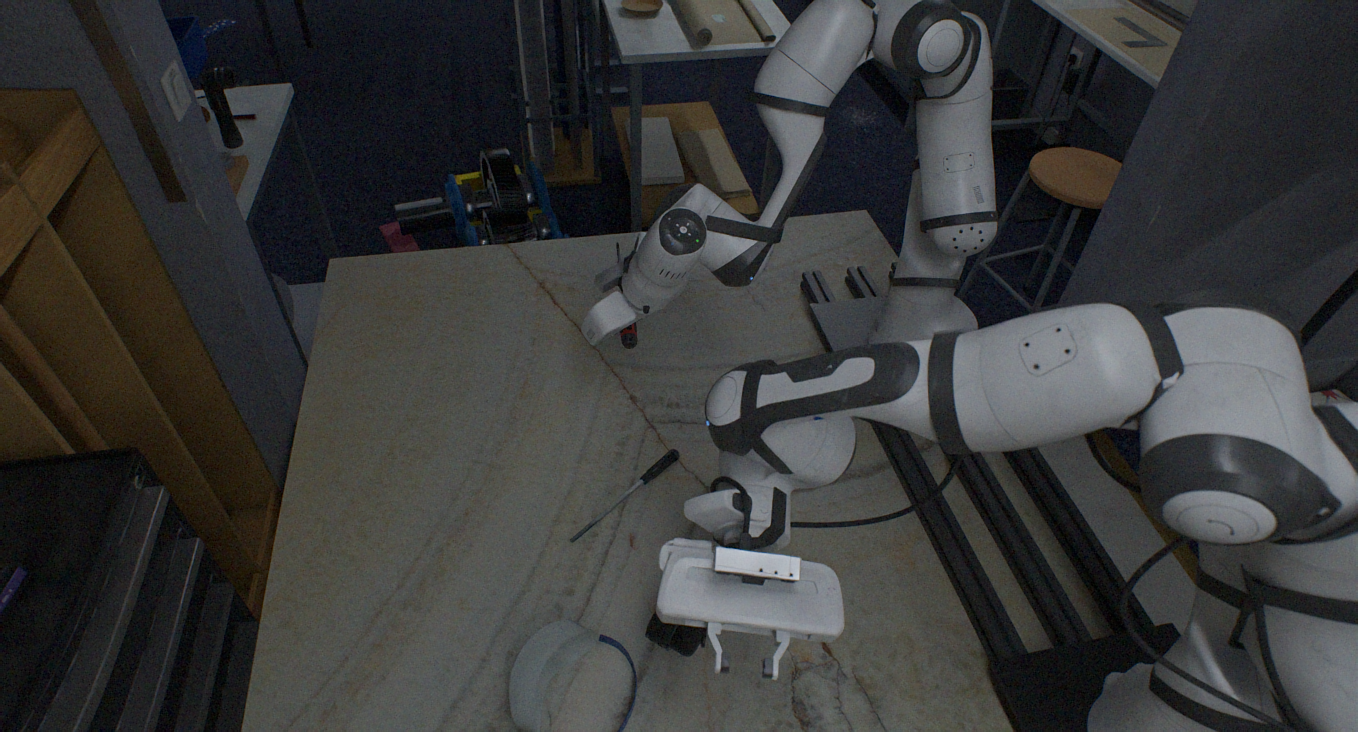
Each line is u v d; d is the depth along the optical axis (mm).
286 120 2223
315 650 1109
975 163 1196
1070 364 594
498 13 4948
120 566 1076
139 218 1527
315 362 1534
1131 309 607
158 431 1564
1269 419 539
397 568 1208
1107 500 2281
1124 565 2122
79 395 1468
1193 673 826
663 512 1291
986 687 1087
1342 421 565
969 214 1197
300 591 1176
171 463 1632
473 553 1229
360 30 4723
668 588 839
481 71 4326
